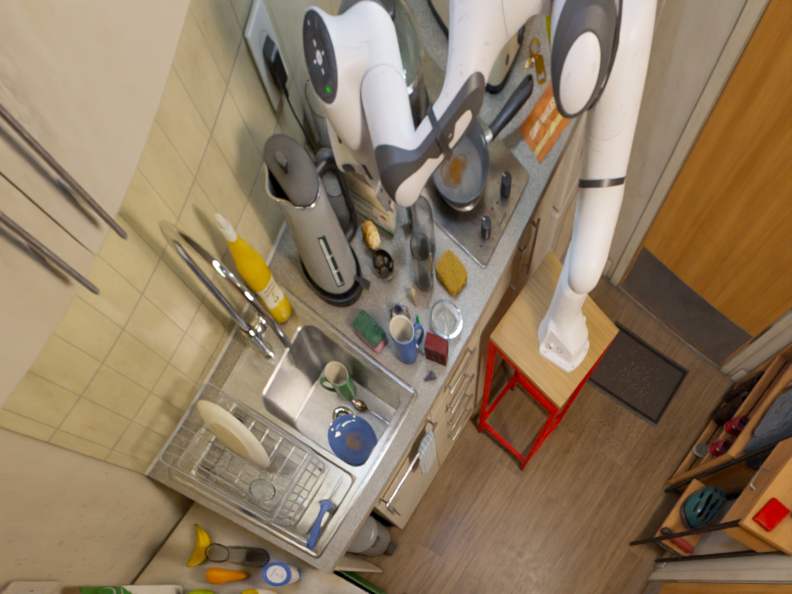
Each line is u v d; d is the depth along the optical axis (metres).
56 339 0.823
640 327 2.131
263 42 0.917
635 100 0.774
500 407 2.072
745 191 1.602
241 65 0.903
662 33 1.453
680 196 1.698
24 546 0.985
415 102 1.046
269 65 0.927
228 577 1.245
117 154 0.560
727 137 1.529
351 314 1.119
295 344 1.119
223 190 0.942
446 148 0.763
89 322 0.847
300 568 1.309
